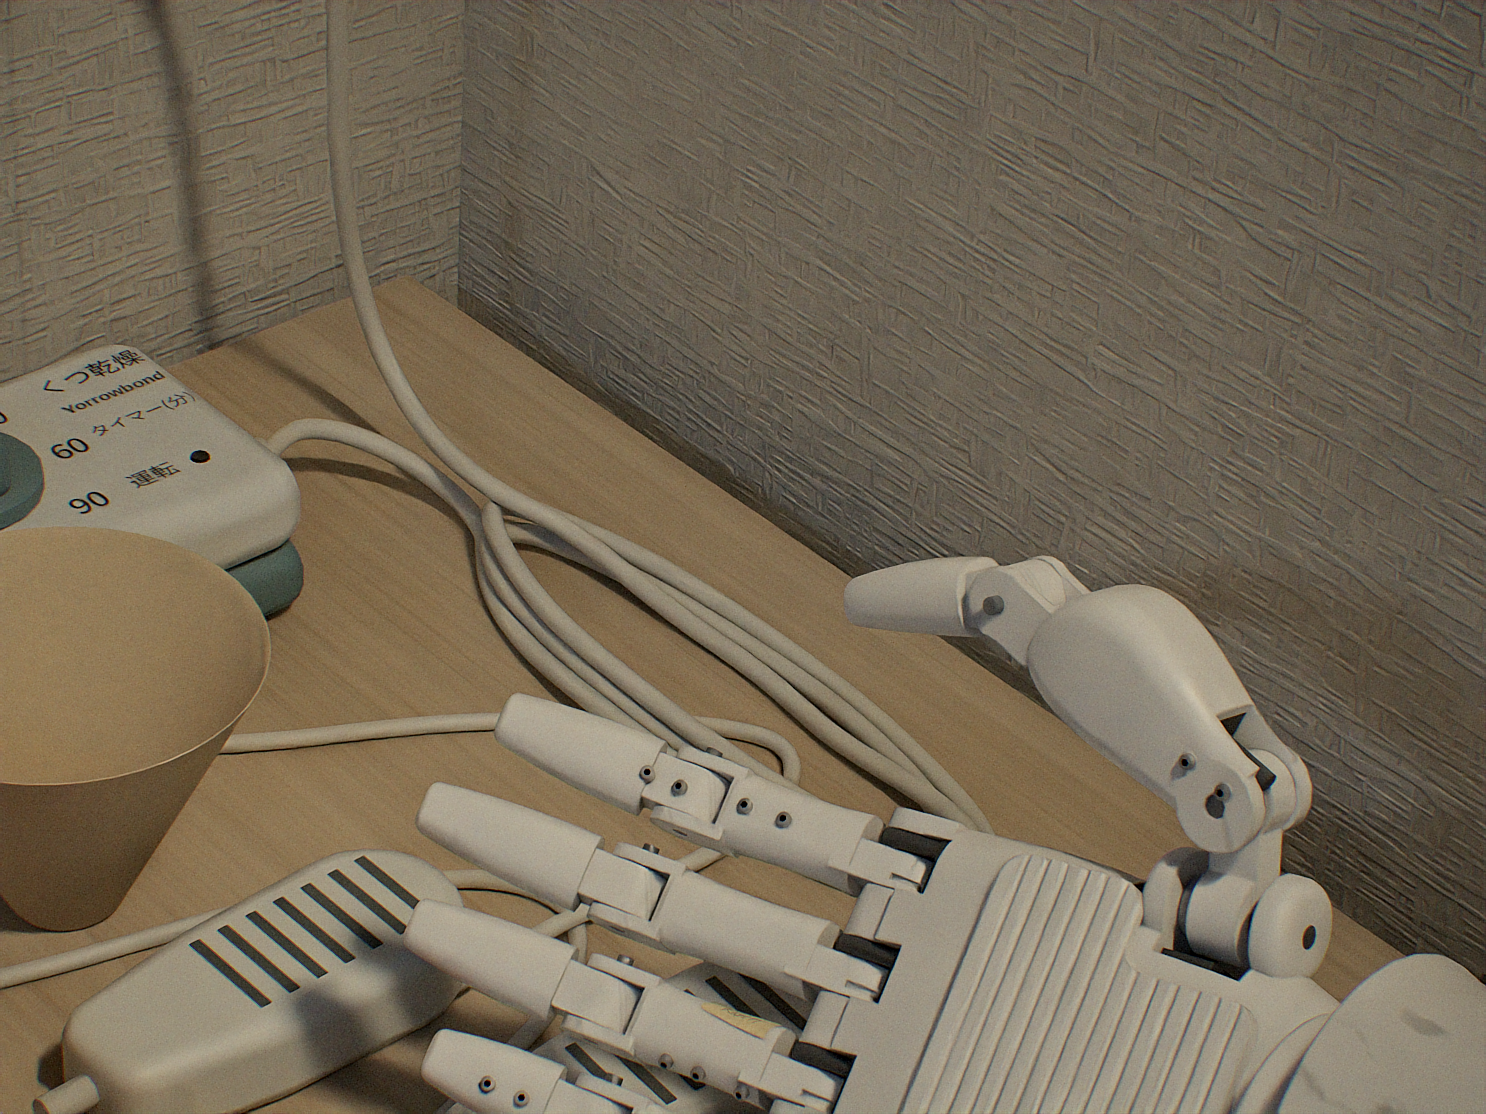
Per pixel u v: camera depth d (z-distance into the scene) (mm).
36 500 859
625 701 873
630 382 1024
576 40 989
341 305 1019
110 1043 752
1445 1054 559
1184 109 834
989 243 897
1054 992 627
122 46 947
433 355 1002
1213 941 621
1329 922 621
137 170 969
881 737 875
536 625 895
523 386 993
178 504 867
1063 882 635
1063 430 900
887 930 659
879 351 941
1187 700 617
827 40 915
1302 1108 568
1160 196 849
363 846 839
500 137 1030
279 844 838
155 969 769
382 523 939
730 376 990
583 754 689
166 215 983
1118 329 874
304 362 995
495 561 912
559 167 1014
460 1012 798
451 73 1029
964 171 895
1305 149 811
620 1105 672
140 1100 748
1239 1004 609
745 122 949
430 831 690
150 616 818
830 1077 658
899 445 948
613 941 819
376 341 940
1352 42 791
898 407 943
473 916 684
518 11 1004
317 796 852
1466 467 808
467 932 682
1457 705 835
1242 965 621
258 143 993
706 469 1012
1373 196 802
